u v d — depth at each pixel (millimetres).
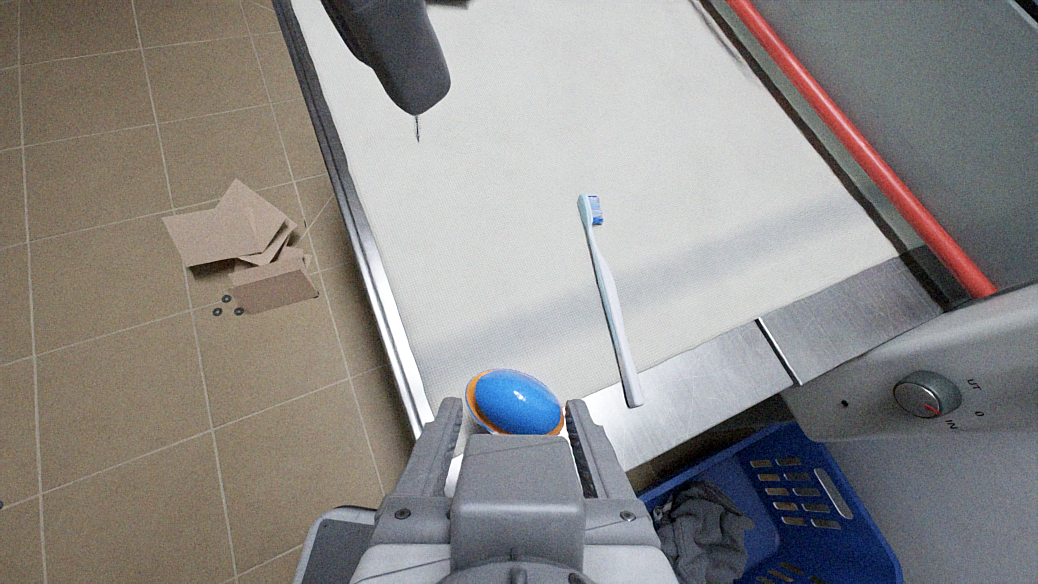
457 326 323
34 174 1189
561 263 354
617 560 104
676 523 958
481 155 387
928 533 824
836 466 901
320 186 1296
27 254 1105
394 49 95
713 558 961
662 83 455
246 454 997
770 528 1088
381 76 102
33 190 1171
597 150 406
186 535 924
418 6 91
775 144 443
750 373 341
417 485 150
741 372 341
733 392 333
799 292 375
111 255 1132
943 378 315
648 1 508
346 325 1144
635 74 456
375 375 1105
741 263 379
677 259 371
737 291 367
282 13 424
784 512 1050
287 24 421
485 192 371
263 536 941
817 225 409
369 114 387
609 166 400
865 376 373
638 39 479
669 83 456
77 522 910
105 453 963
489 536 93
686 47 484
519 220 365
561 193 382
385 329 316
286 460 1003
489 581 83
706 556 957
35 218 1143
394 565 101
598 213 366
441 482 170
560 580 85
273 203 1253
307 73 399
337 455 1021
